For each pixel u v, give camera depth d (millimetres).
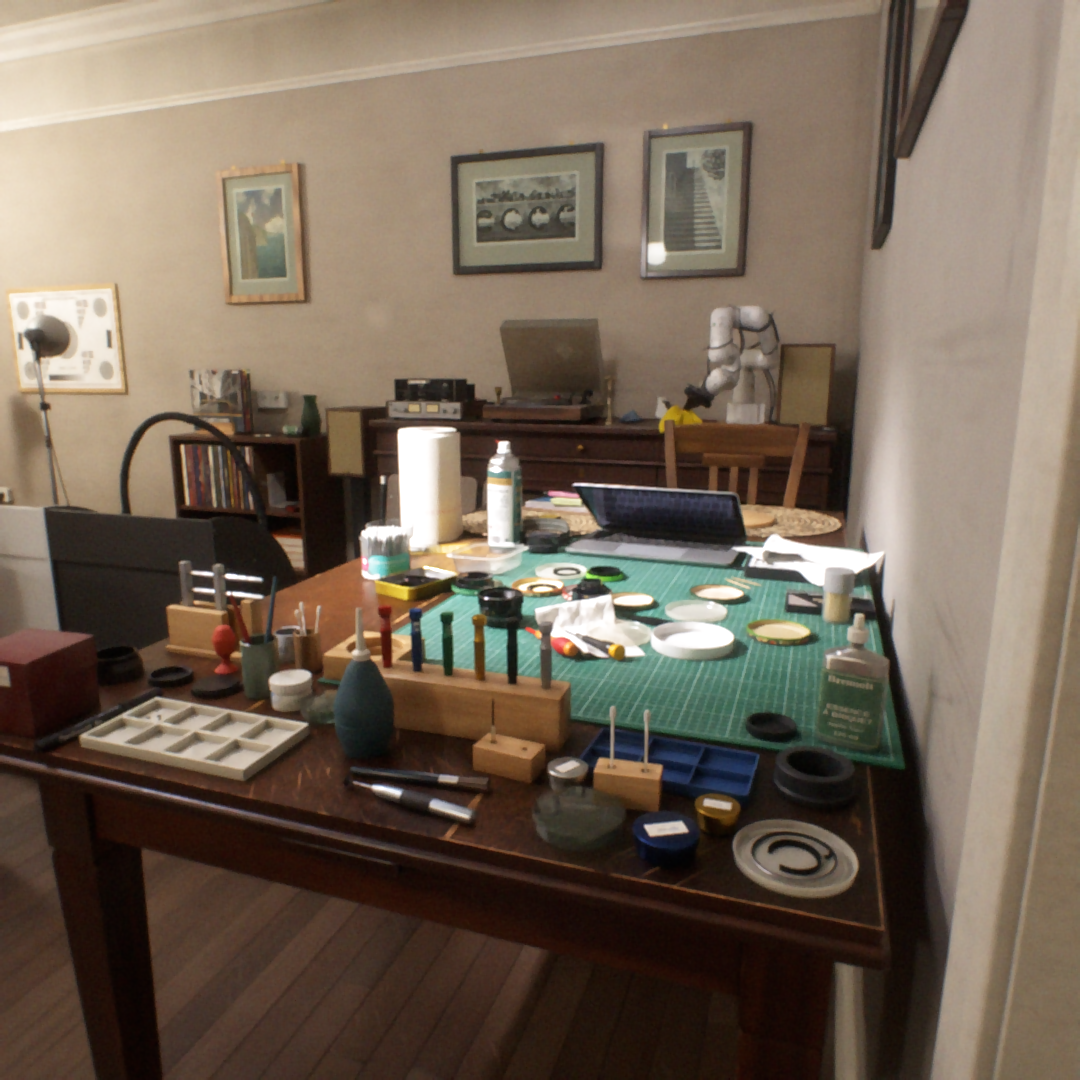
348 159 3883
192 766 723
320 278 4063
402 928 1613
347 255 3987
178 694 892
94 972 917
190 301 4353
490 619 1101
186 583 1015
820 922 532
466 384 3590
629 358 3628
